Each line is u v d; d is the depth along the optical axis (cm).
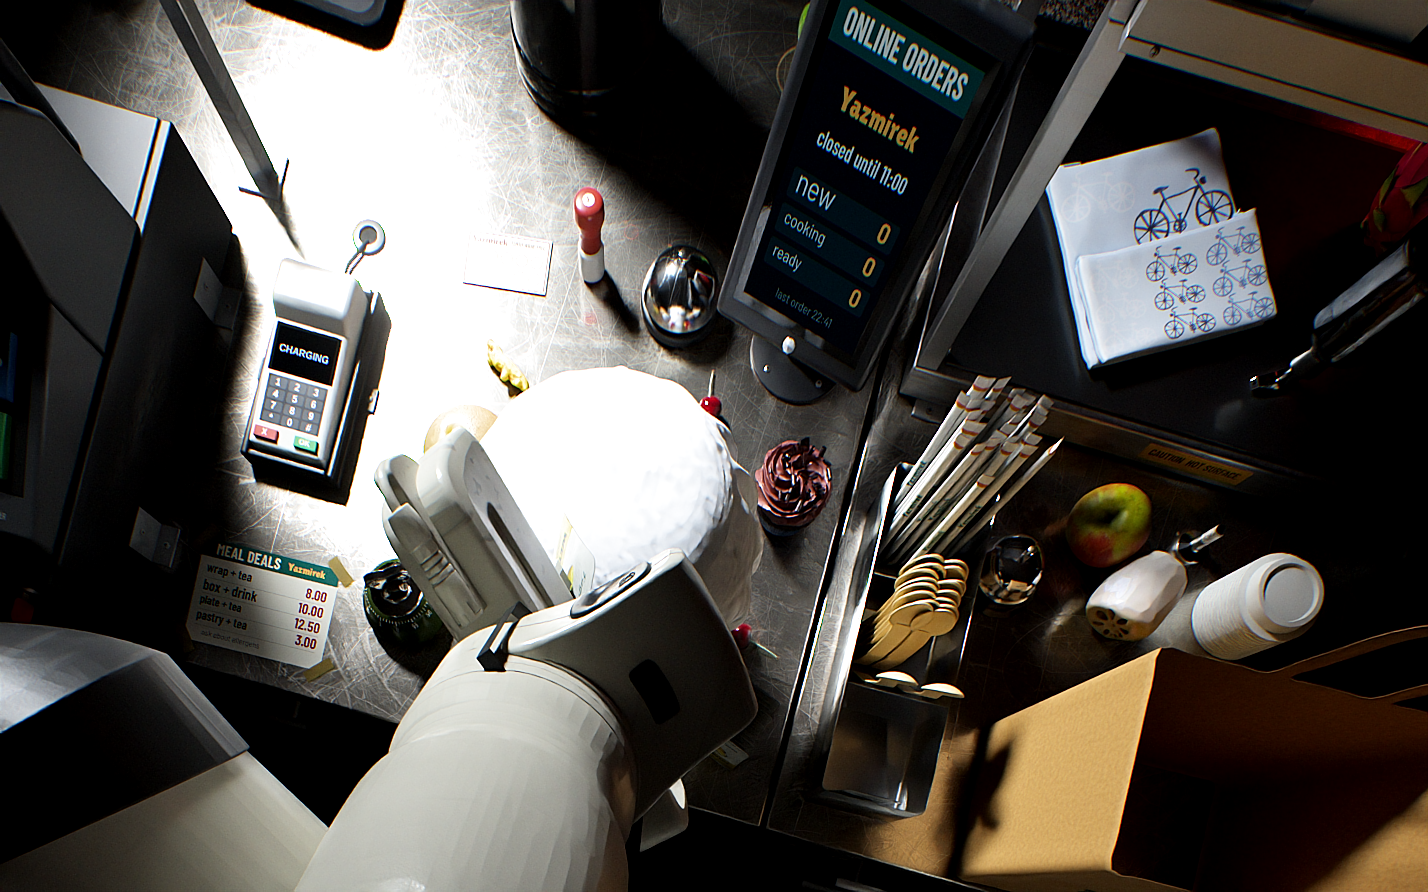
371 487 73.9
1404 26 38.5
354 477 73.9
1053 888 65.2
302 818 21.7
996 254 57.5
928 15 47.2
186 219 67.3
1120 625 70.1
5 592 73.6
